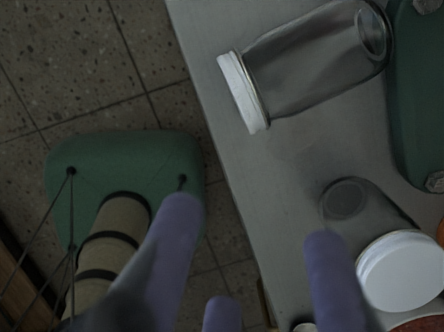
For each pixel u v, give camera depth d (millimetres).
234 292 1564
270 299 377
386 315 341
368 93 288
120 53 1110
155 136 1151
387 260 222
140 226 1015
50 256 1414
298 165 311
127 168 1080
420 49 254
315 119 294
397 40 250
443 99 271
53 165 1070
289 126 295
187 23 256
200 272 1503
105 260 833
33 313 1375
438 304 335
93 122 1197
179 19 254
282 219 334
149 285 75
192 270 1495
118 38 1091
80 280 777
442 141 286
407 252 221
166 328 71
